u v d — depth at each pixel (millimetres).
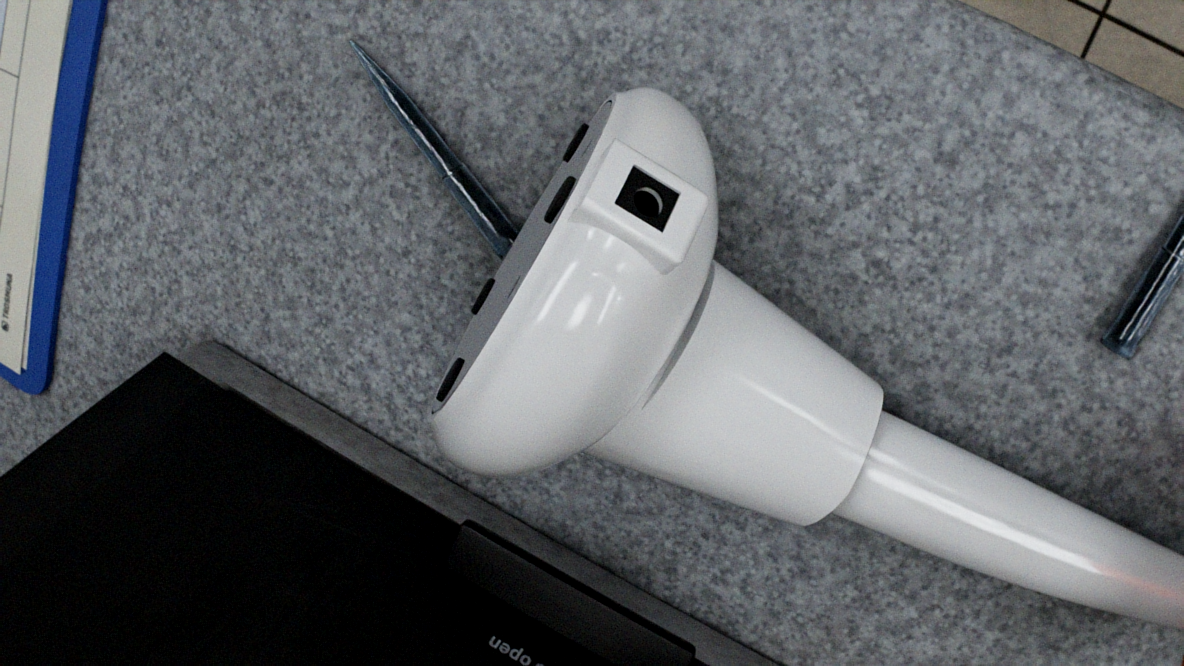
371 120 276
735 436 215
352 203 285
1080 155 220
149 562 241
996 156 227
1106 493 239
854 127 236
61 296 333
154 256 314
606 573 287
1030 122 222
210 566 245
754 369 214
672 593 287
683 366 210
